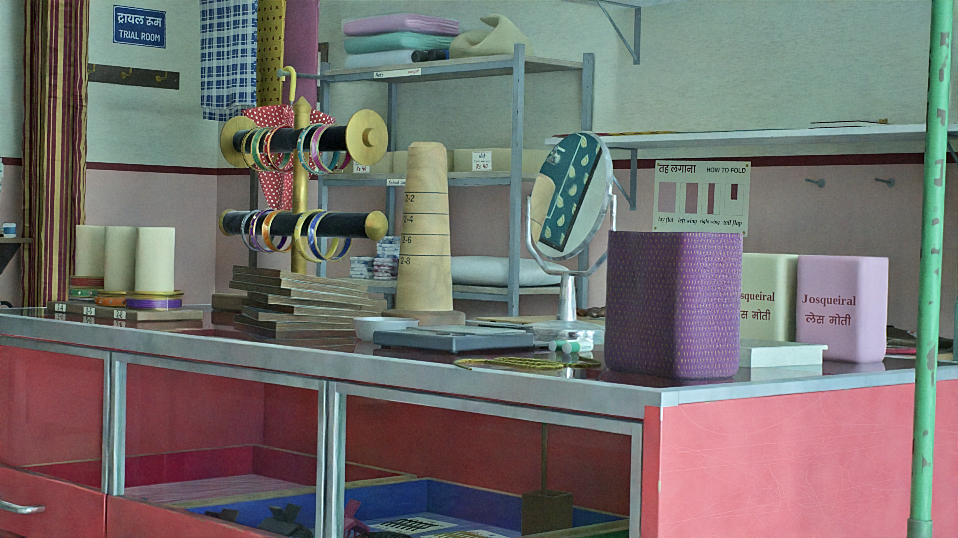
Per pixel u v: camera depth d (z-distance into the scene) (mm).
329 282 1806
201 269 6587
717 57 4724
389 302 5781
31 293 5813
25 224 5885
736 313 1318
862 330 1506
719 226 4716
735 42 4676
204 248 6593
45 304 5740
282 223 2169
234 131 2248
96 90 6228
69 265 5770
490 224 5430
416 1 5709
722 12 4711
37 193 5802
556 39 5204
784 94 4550
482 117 5459
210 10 5556
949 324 4172
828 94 4443
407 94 5745
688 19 4804
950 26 1201
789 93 4537
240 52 5423
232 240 6543
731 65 4687
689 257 1287
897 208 4283
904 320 4268
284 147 2172
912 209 4251
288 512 1808
